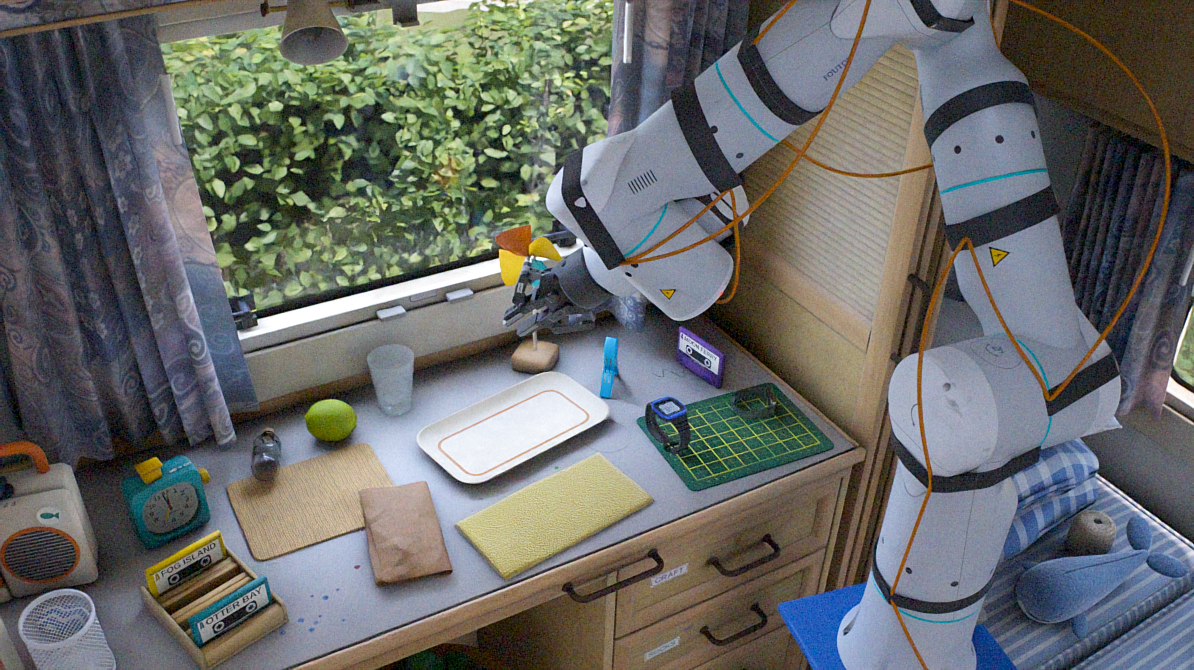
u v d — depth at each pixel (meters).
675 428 1.540
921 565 1.038
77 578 1.234
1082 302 1.956
